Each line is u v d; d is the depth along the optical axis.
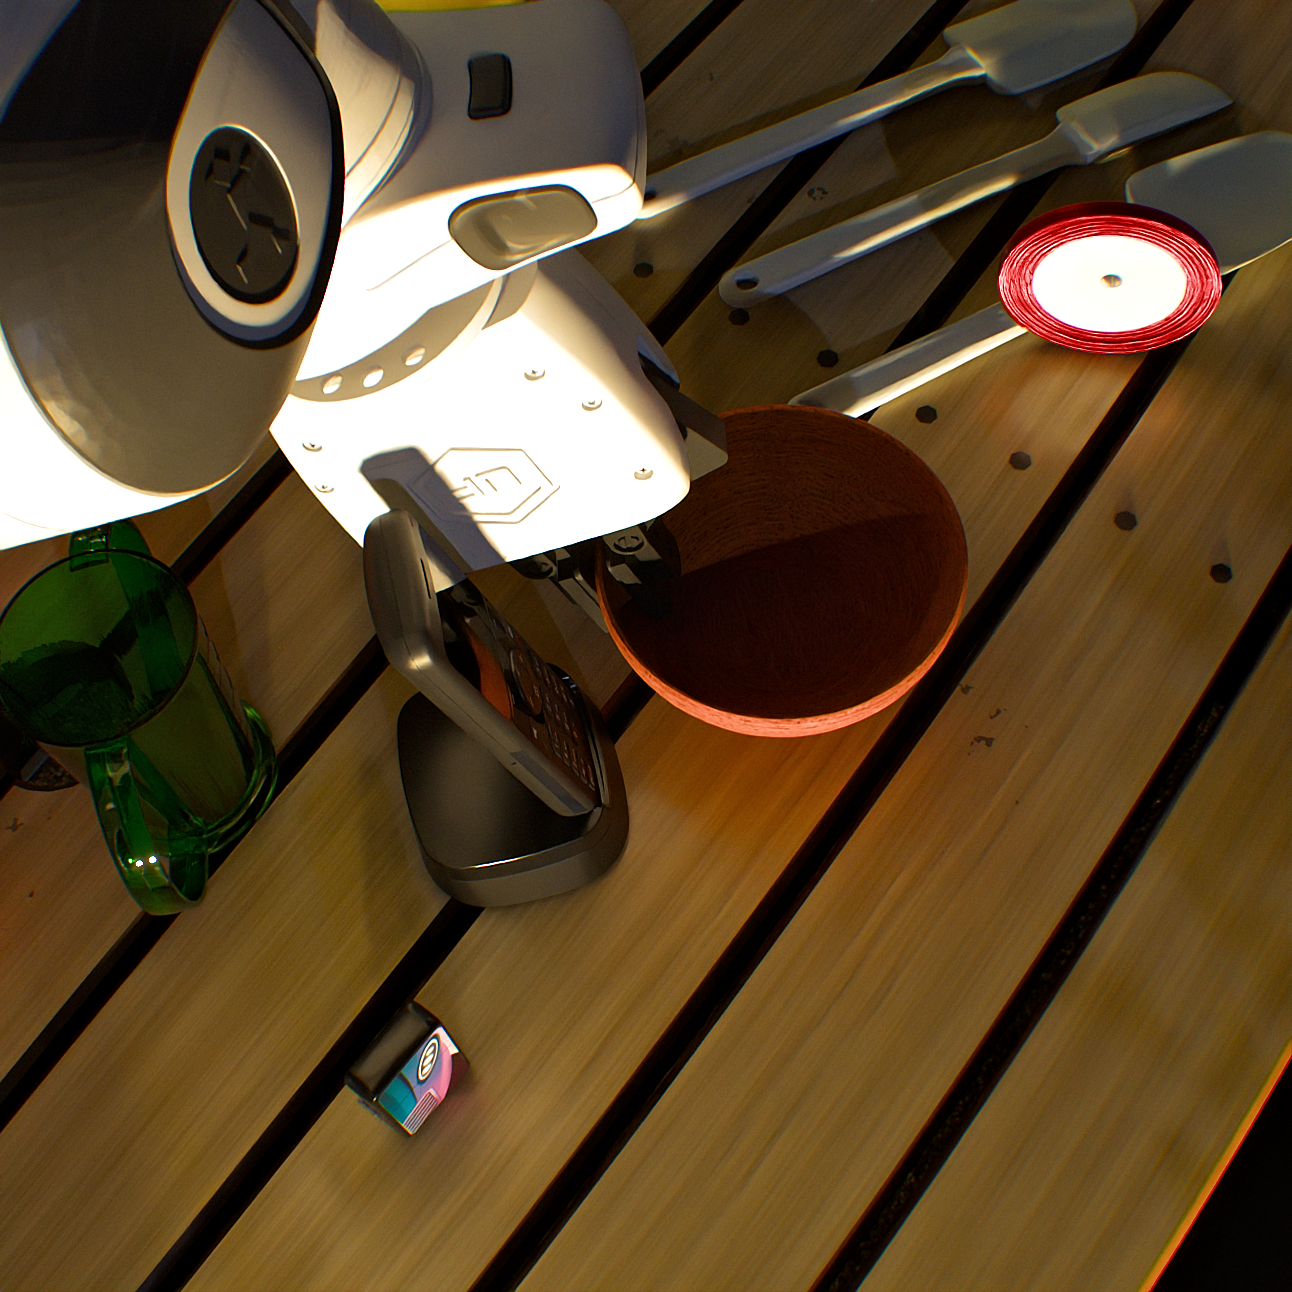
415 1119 0.533
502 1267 0.524
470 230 0.390
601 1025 0.553
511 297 0.437
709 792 0.586
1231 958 0.543
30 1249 0.533
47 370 0.275
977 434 0.641
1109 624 0.601
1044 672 0.595
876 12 0.748
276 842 0.592
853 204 0.697
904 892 0.564
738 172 0.703
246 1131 0.546
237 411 0.305
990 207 0.691
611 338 0.465
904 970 0.552
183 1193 0.538
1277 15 0.732
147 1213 0.536
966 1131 0.527
